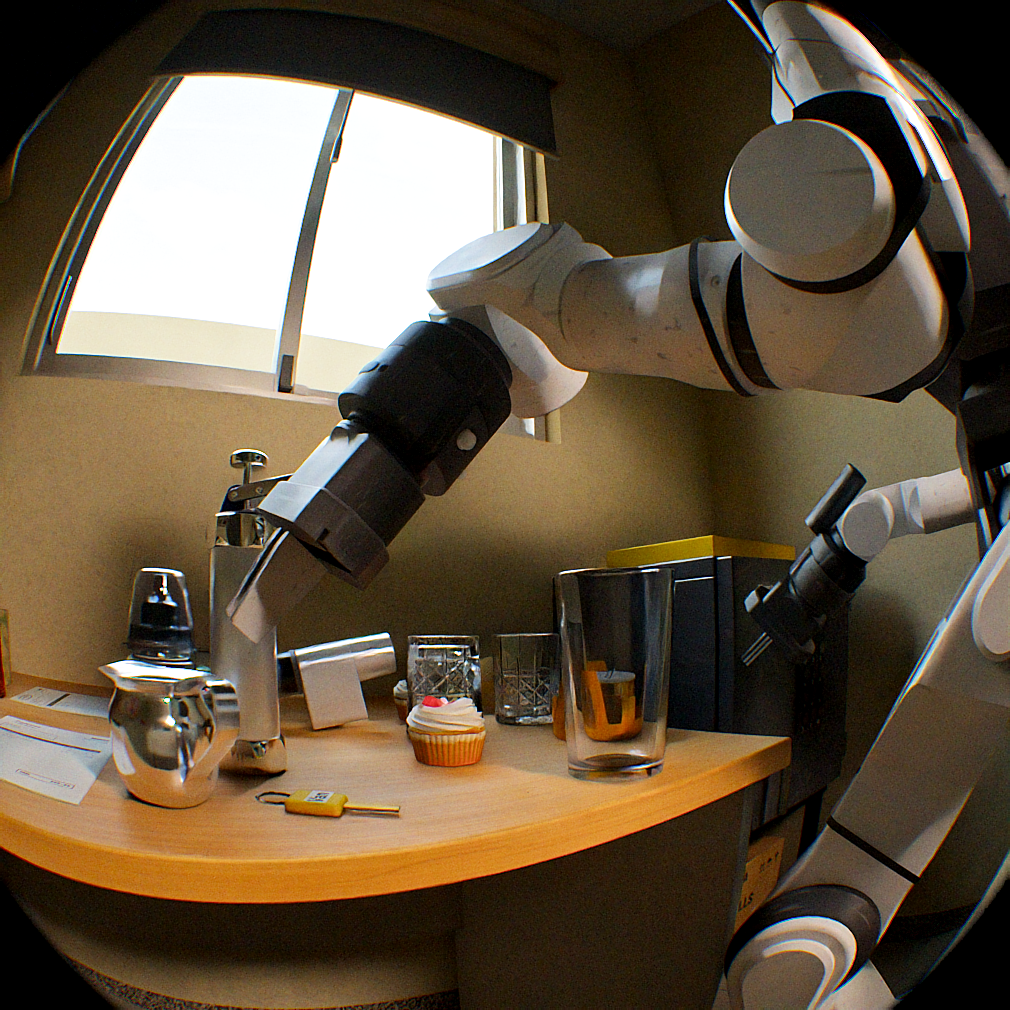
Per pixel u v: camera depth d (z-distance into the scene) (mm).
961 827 715
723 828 497
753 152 178
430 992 877
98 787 265
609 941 594
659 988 505
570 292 304
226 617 397
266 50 910
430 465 347
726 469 1459
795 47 170
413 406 329
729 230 1442
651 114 1689
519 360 377
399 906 830
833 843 315
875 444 1088
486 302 338
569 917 663
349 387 345
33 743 294
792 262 168
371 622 962
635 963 549
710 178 1487
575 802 354
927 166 125
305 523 291
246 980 688
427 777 424
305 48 971
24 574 637
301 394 996
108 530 738
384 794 371
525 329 376
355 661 617
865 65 138
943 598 913
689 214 1570
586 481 1254
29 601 637
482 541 1098
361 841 275
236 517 407
